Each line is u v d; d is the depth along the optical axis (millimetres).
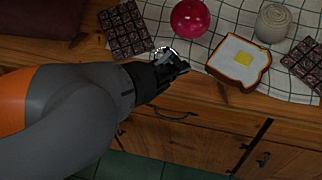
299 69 725
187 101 757
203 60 766
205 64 732
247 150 1006
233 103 717
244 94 724
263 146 956
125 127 1129
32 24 757
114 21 819
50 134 344
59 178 369
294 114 697
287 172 1142
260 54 734
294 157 977
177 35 739
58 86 382
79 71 426
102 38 813
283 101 711
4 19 757
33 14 713
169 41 794
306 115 694
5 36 836
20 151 330
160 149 1288
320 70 723
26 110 372
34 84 383
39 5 674
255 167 1185
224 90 731
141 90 515
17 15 729
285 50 761
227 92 729
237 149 1043
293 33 779
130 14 828
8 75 404
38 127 340
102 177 1568
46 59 799
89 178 1570
